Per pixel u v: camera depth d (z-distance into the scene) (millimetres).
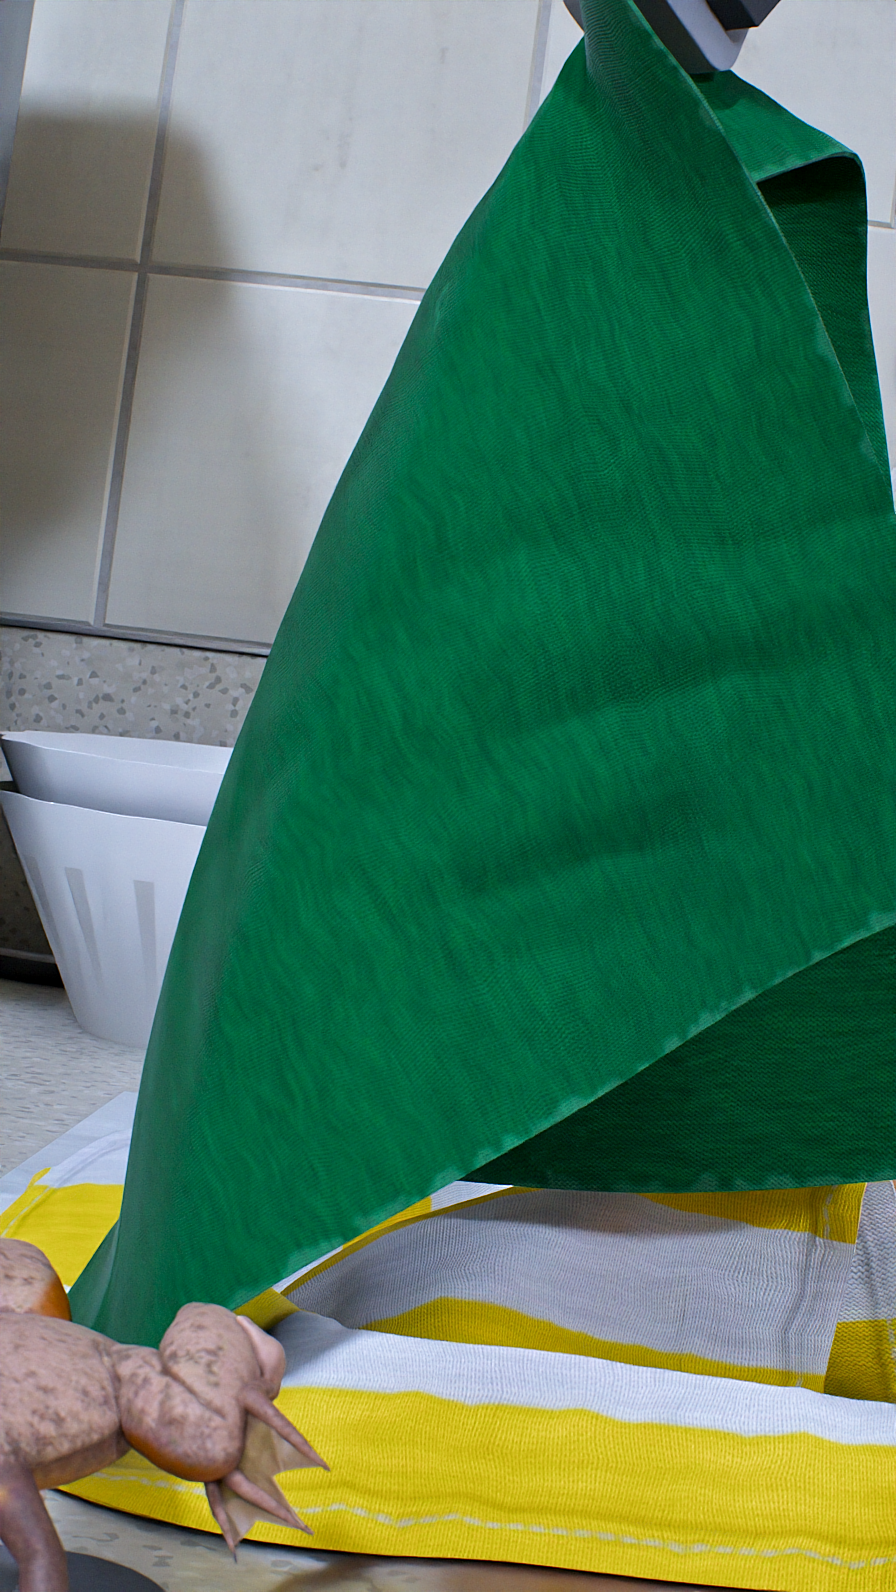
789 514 343
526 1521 329
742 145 354
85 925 679
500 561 334
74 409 814
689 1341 401
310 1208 322
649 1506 331
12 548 818
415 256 801
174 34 805
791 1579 328
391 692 332
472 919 327
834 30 784
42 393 814
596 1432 333
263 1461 274
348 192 801
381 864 328
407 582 334
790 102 787
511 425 336
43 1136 561
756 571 344
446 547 334
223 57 802
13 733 720
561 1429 333
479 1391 332
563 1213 397
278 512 809
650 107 337
